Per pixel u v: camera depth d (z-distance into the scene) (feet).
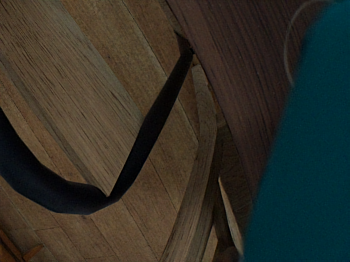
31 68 0.667
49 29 0.802
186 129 3.046
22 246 5.441
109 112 0.799
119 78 3.248
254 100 0.536
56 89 0.690
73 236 4.600
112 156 0.709
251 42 0.500
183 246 0.885
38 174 0.533
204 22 0.543
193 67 2.757
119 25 3.023
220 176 1.547
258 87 0.522
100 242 4.357
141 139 0.822
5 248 4.478
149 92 3.127
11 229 5.365
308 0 0.387
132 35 2.993
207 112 1.713
